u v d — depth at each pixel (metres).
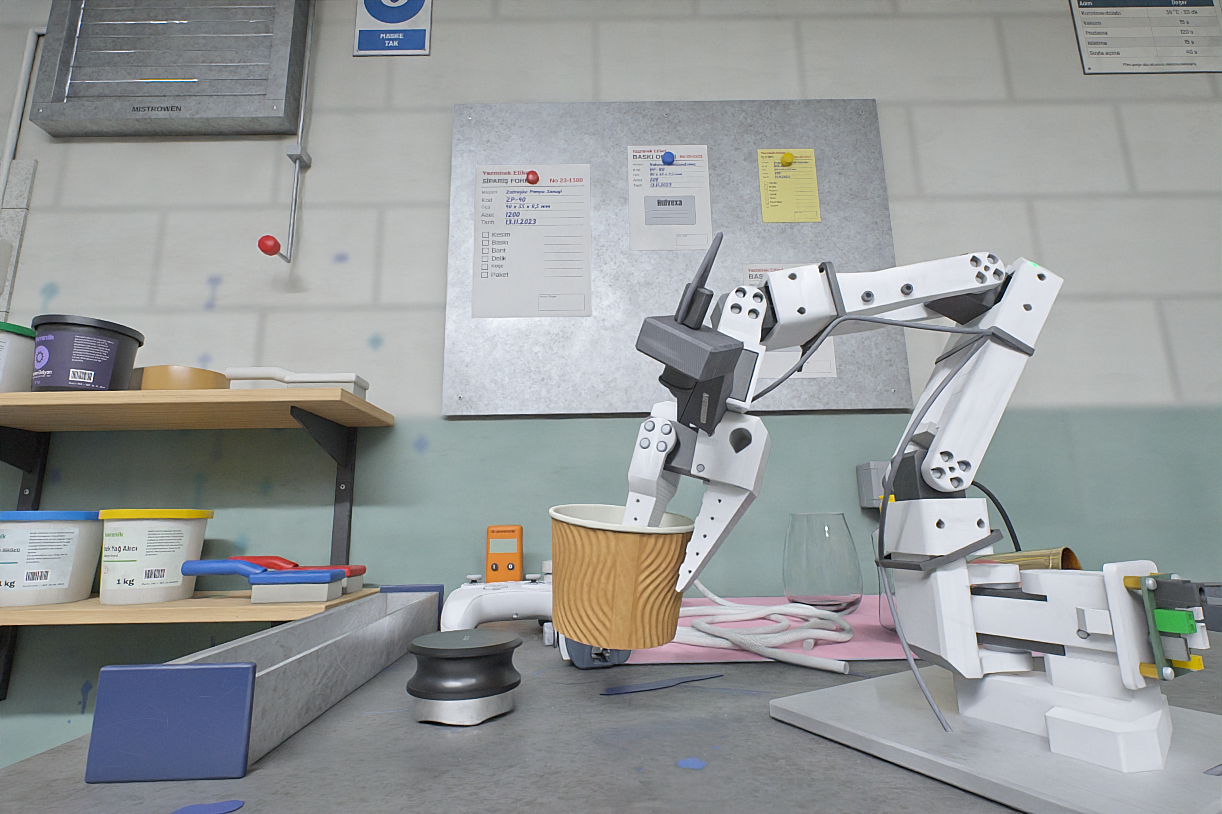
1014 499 0.965
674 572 0.320
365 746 0.301
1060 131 1.100
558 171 1.064
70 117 1.045
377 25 1.138
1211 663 0.443
